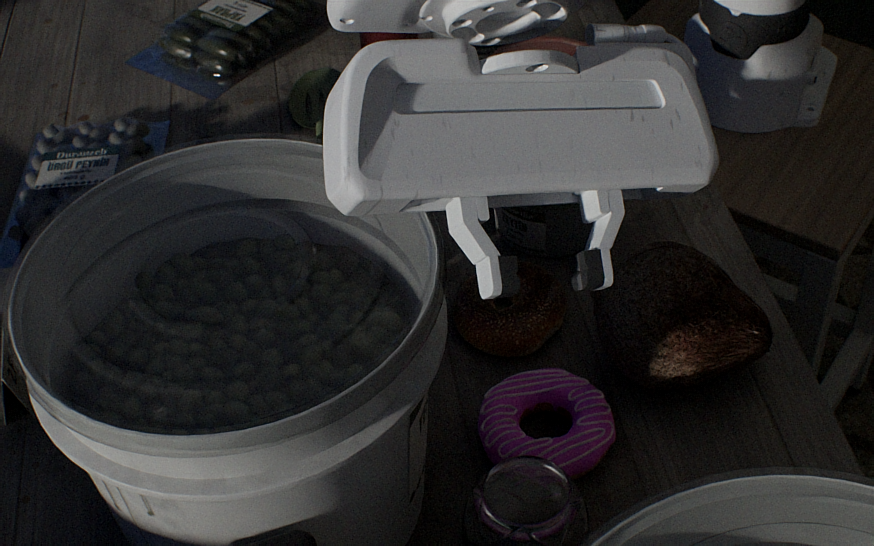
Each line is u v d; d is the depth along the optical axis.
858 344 1.609
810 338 1.228
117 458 0.667
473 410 0.927
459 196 0.553
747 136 1.280
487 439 0.868
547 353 0.967
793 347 0.956
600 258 0.574
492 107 0.564
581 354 0.964
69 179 1.128
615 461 0.882
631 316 0.873
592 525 0.840
